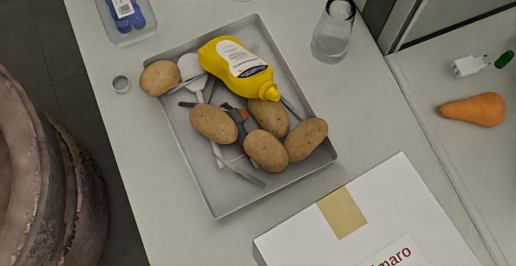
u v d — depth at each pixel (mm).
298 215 670
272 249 656
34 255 1208
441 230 665
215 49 955
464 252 656
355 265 650
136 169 952
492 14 1070
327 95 1005
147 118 986
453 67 1020
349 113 992
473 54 1037
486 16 1068
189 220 922
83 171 1523
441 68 1026
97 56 1029
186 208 929
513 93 1009
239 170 935
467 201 934
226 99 997
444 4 922
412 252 655
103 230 1653
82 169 1523
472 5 984
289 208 930
